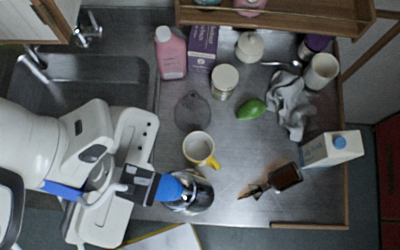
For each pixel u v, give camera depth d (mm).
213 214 816
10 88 912
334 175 839
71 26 422
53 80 1098
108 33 949
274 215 814
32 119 315
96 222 395
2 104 290
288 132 870
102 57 943
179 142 865
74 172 333
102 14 903
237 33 949
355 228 1668
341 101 872
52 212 1701
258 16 747
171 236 859
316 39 821
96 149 325
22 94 977
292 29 741
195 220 813
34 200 826
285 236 1664
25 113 309
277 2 758
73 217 382
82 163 332
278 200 824
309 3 758
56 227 1680
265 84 906
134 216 816
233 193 830
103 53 932
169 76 878
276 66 921
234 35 947
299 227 786
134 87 1088
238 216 814
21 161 297
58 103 1076
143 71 1006
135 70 1012
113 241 413
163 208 821
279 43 940
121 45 938
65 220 375
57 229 1677
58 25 385
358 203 1703
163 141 866
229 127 874
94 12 894
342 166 833
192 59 837
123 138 412
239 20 744
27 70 988
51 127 326
